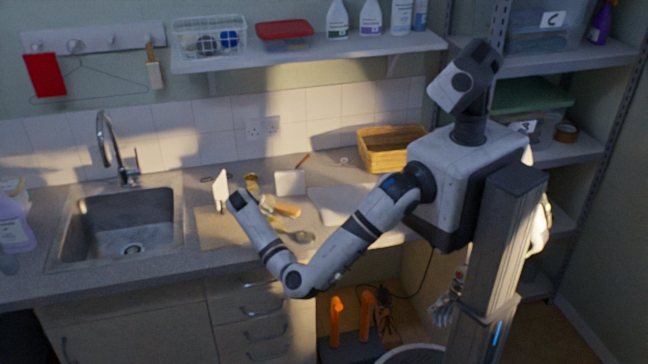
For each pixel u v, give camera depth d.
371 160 1.937
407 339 2.403
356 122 2.115
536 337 2.409
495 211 1.191
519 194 1.118
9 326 1.979
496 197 1.173
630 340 2.121
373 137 2.113
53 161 1.873
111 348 1.697
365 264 2.627
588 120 2.186
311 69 1.935
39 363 2.207
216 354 1.850
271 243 1.287
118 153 1.840
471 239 1.309
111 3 1.627
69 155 1.876
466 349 1.448
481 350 1.419
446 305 1.841
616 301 2.171
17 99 1.721
